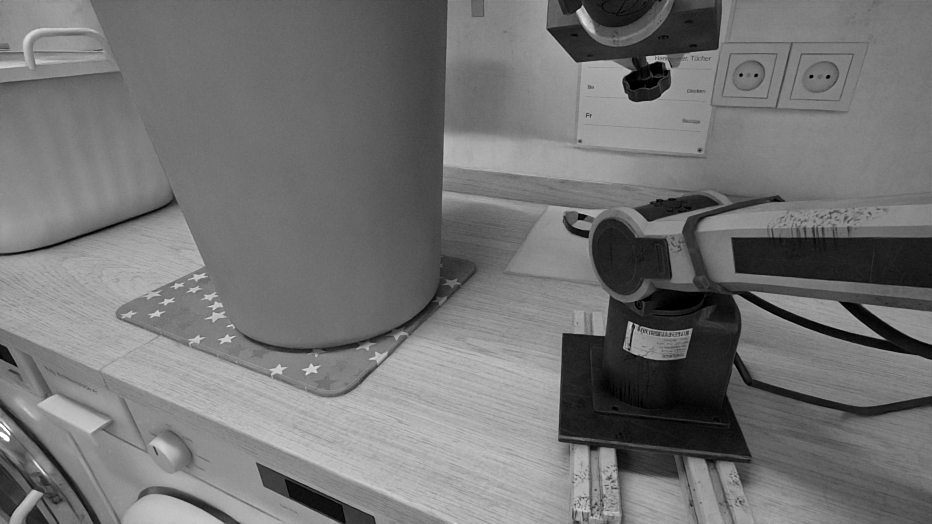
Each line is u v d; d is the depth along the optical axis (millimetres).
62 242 759
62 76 660
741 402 415
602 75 753
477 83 851
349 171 397
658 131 753
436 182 491
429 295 537
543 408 414
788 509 325
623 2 317
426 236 495
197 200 408
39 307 583
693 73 700
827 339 491
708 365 337
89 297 602
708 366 337
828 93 638
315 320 457
